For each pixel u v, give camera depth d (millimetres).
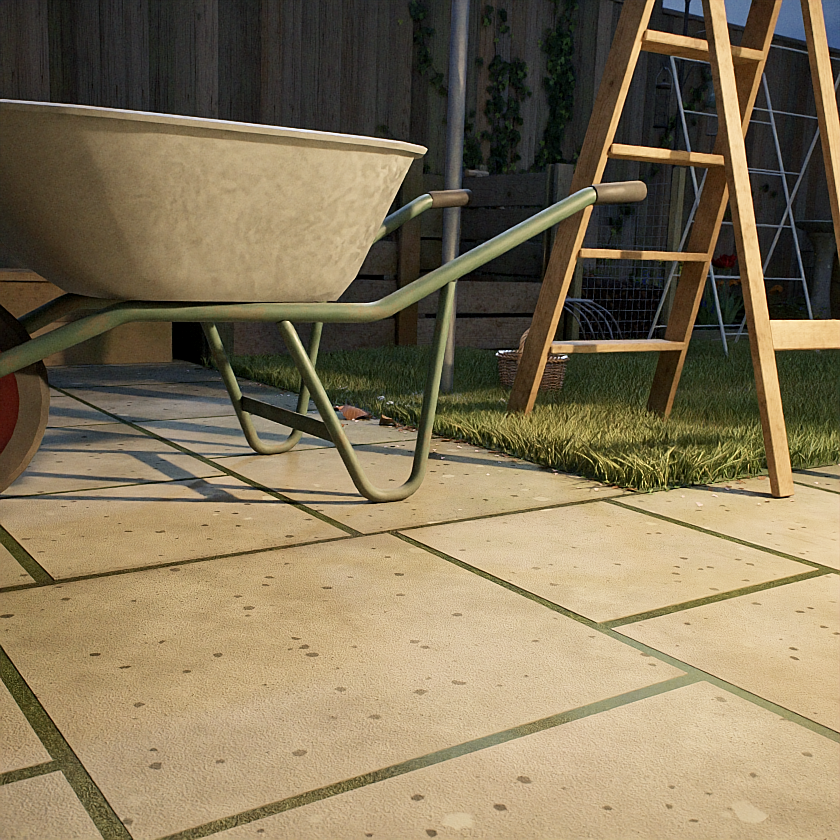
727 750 884
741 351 4325
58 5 3837
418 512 1641
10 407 1517
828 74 2063
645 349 2450
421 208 2189
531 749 871
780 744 899
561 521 1619
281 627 1126
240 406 1965
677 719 939
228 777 808
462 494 1774
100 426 2283
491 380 3076
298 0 4374
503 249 1732
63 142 1289
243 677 994
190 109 4180
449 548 1448
